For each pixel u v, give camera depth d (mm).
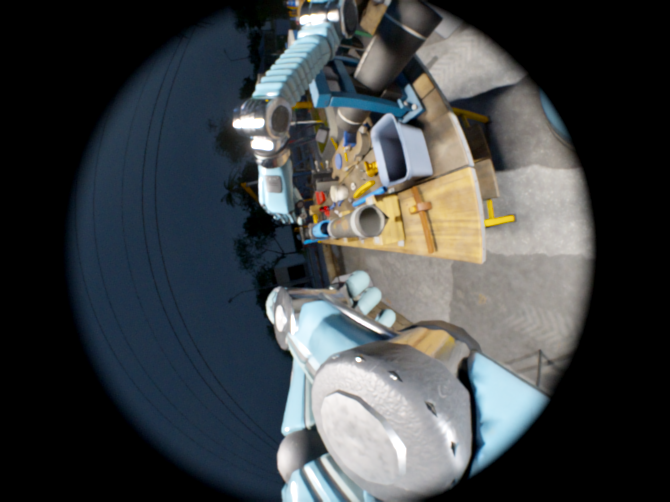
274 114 143
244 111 134
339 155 998
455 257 368
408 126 323
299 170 6460
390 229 569
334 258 5336
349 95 279
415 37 102
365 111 403
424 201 445
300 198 322
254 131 157
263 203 314
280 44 2322
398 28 94
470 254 314
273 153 208
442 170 337
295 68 121
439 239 420
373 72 235
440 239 416
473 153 477
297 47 110
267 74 126
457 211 331
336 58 256
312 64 132
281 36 2088
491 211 504
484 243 282
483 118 417
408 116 345
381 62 196
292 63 116
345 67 268
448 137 272
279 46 2400
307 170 6466
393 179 438
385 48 154
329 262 5406
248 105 131
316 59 128
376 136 406
